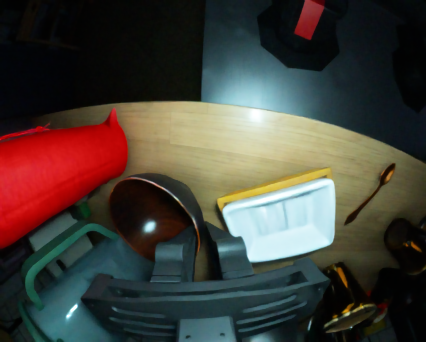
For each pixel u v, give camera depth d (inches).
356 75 9.03
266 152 6.67
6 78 16.68
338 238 6.88
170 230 8.17
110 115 7.27
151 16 33.70
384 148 4.76
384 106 8.78
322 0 4.27
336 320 3.83
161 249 3.76
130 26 36.18
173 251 3.73
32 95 30.60
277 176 6.86
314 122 5.67
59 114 9.64
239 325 2.40
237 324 2.38
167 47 36.90
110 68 43.18
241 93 12.97
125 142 7.98
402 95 7.12
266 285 2.94
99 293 2.34
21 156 2.74
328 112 11.28
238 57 11.88
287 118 5.97
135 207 7.77
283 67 11.16
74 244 11.09
